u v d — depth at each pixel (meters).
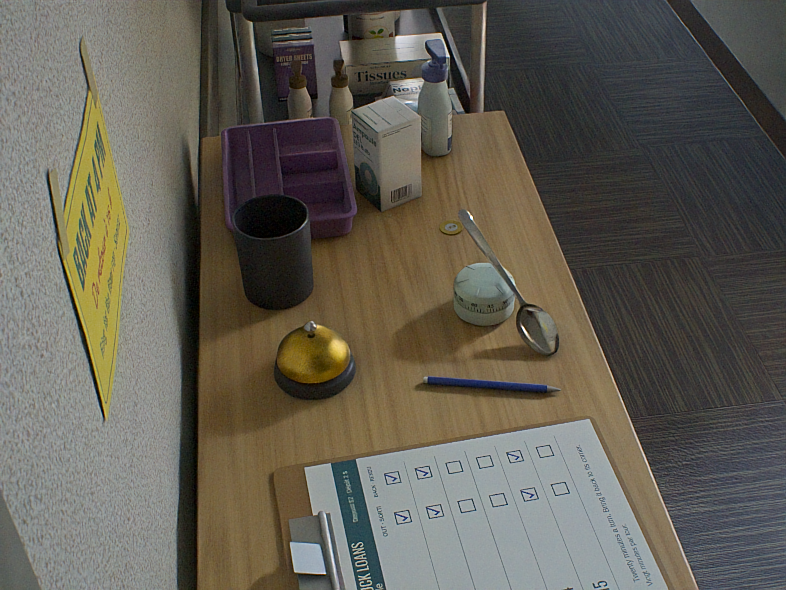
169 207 1.164
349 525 0.952
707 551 1.980
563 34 3.566
